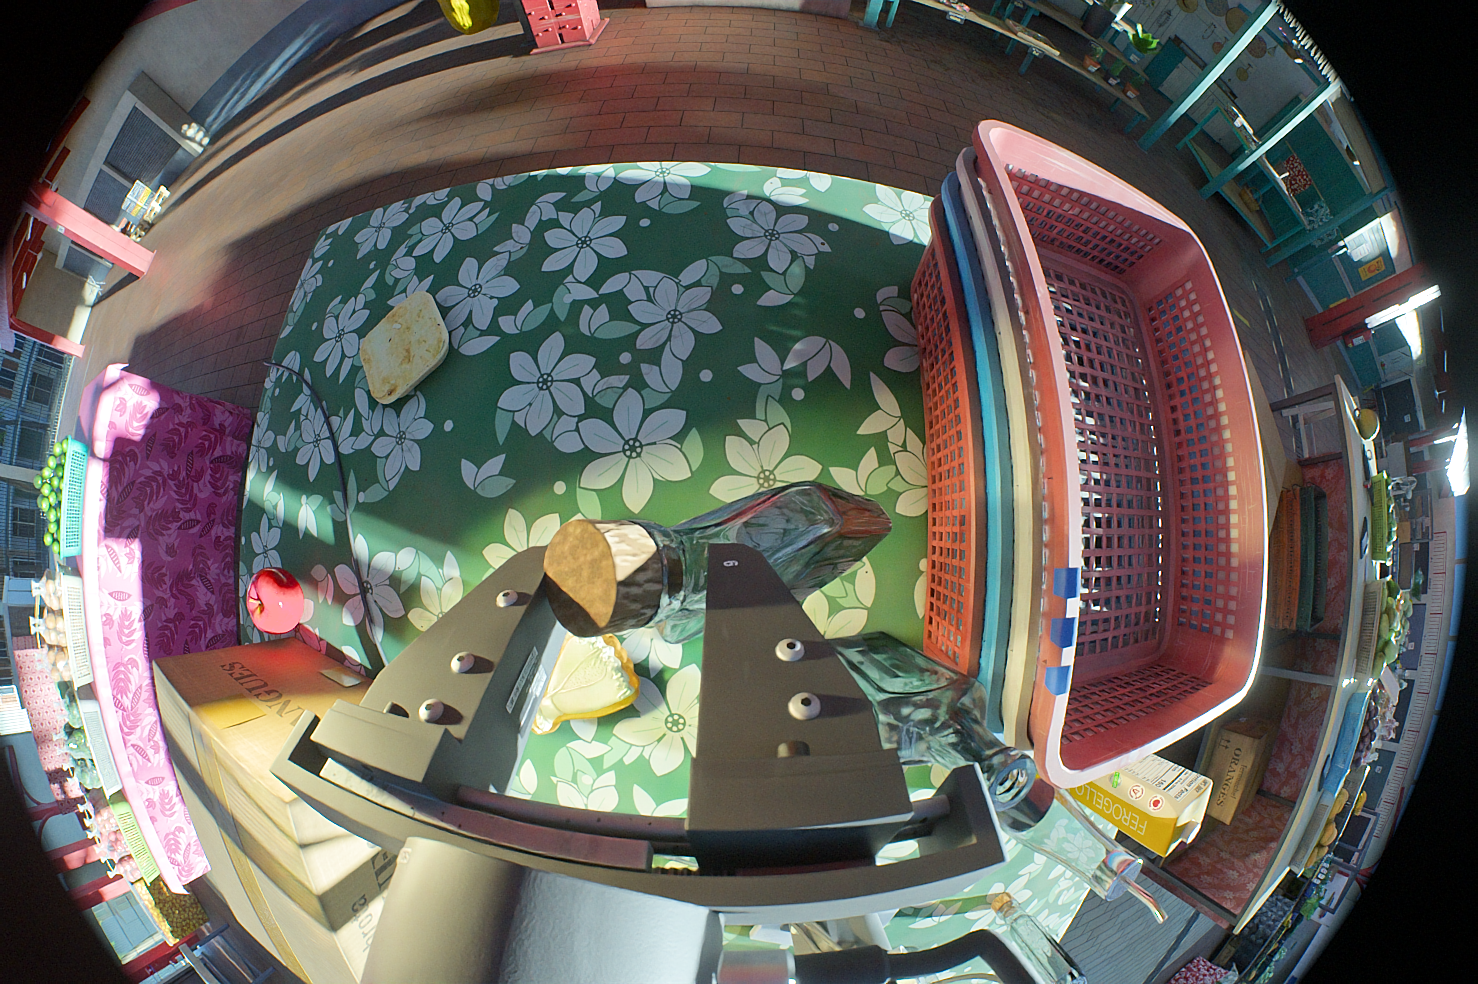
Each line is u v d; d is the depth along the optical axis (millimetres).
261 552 373
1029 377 200
